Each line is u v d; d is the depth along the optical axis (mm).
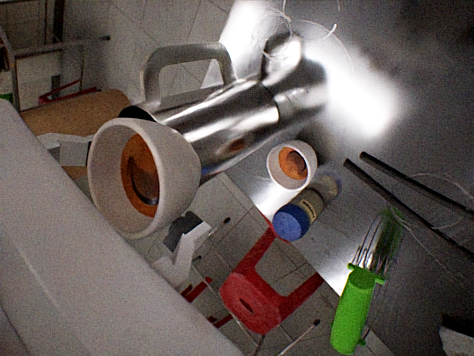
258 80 397
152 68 295
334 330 287
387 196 286
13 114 163
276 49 361
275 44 359
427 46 227
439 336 280
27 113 1818
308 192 369
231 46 416
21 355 68
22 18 2454
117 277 99
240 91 362
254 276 1007
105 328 82
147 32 1773
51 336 77
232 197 1597
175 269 116
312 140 356
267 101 374
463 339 253
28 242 100
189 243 131
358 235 330
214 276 1951
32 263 94
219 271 1887
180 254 124
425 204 259
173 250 144
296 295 953
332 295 1207
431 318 280
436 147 241
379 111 278
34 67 2843
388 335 323
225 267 1822
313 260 396
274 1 341
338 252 359
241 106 342
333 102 320
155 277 103
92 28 2310
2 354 64
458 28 207
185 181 138
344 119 314
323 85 324
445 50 217
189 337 85
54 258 98
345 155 324
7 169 127
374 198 304
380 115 278
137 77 1996
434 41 221
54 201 120
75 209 120
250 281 992
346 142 319
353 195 326
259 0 357
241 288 1032
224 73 367
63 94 3281
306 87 343
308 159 321
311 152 332
